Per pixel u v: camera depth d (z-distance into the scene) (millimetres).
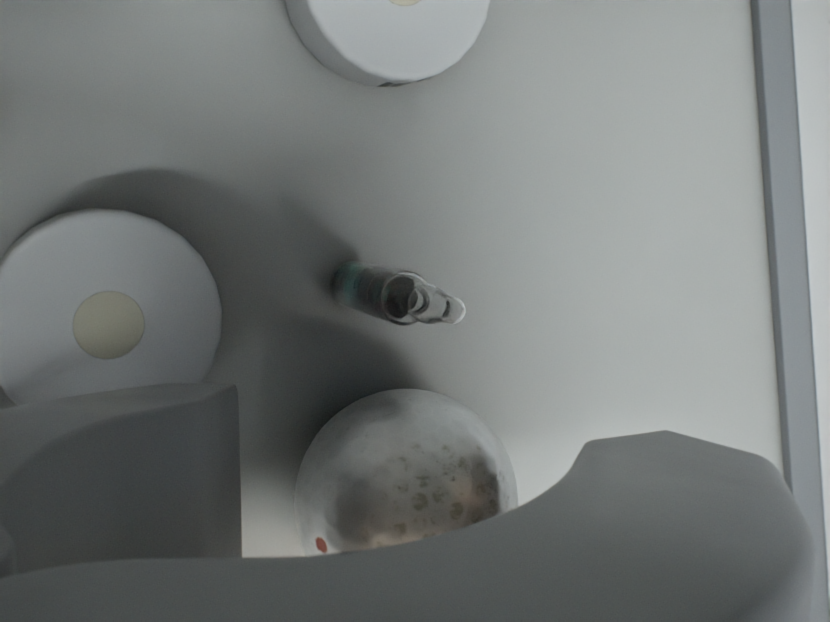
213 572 74
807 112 239
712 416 239
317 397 194
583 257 219
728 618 69
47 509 100
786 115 237
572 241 217
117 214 161
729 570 76
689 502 93
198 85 179
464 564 75
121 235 162
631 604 70
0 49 164
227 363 186
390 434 166
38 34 166
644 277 226
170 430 123
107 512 113
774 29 232
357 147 193
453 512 161
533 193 211
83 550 109
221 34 180
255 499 191
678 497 94
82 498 108
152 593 70
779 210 238
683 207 229
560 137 213
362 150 194
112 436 113
